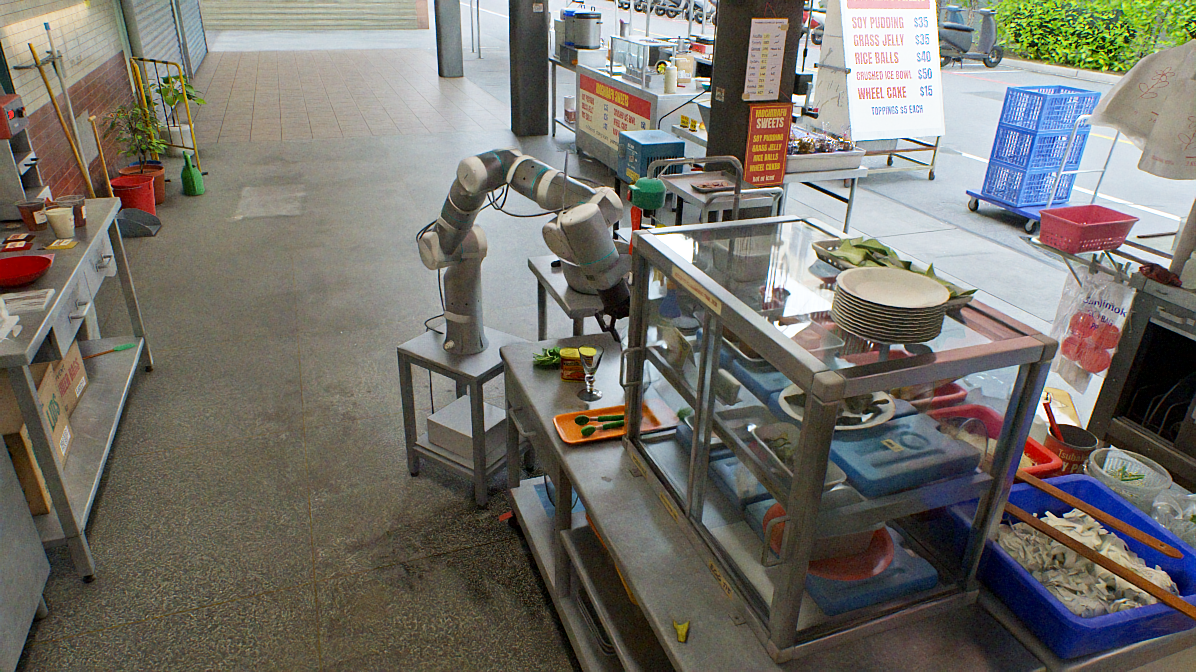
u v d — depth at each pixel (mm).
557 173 2066
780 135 4284
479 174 2126
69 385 2896
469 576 2445
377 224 5547
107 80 6173
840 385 1095
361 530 2625
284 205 5895
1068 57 14689
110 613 2272
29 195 2996
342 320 4101
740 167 2026
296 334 3939
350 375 3575
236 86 10796
